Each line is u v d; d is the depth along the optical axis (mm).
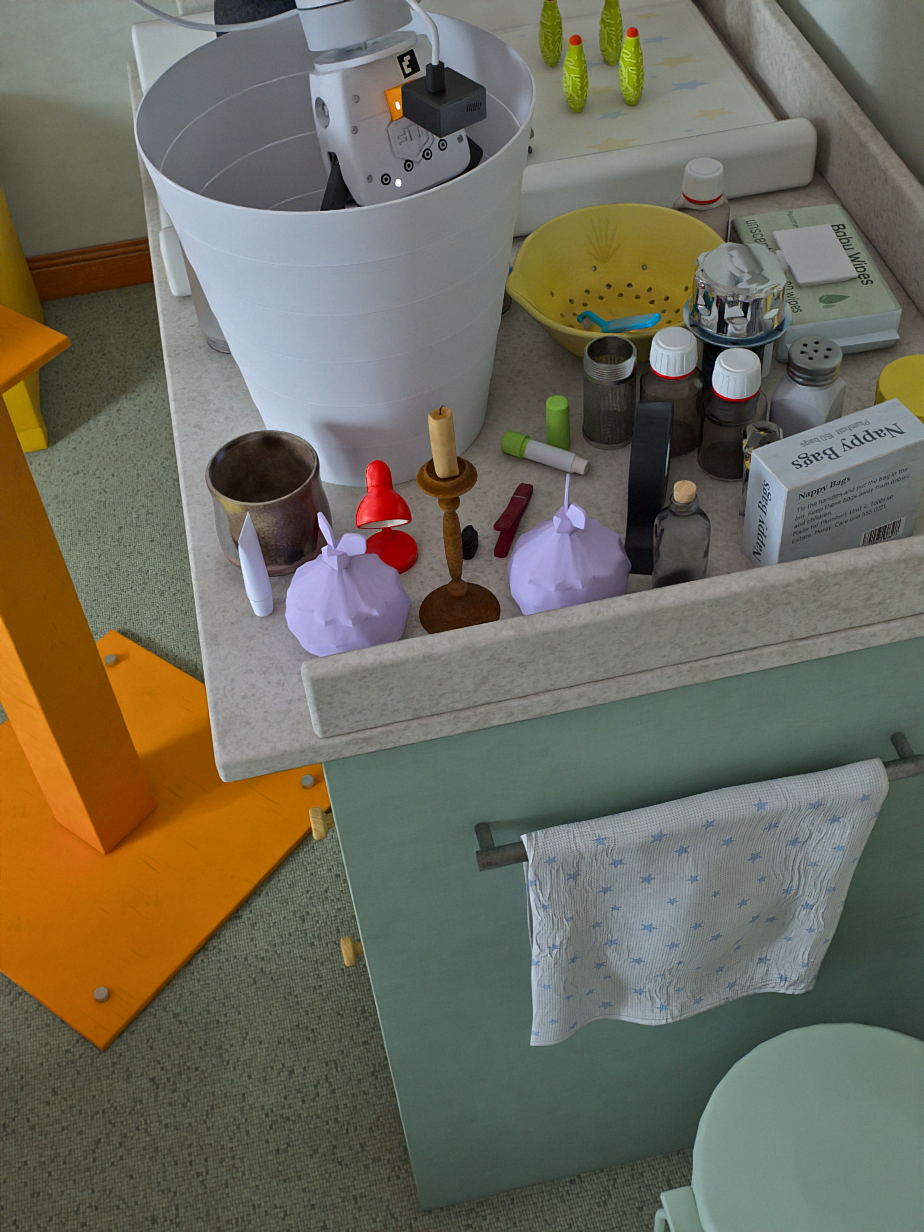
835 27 1437
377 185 1047
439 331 1057
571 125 1485
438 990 1320
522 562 1039
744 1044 1542
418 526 1146
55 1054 1845
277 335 1046
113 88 2661
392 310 1020
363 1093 1786
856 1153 1231
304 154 1186
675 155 1368
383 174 1047
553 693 1029
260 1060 1822
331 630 1019
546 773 1115
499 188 998
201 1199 1712
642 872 1167
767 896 1238
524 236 1399
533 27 1628
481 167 962
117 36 2595
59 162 2741
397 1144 1741
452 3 1626
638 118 1486
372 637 1025
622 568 1044
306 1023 1852
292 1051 1828
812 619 1028
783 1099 1270
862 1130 1244
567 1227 1665
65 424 2666
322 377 1073
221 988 1892
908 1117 1250
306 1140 1751
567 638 987
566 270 1297
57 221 2826
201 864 2004
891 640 1065
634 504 1104
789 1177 1223
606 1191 1689
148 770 2116
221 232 977
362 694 984
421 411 1118
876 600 1028
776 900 1251
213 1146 1753
